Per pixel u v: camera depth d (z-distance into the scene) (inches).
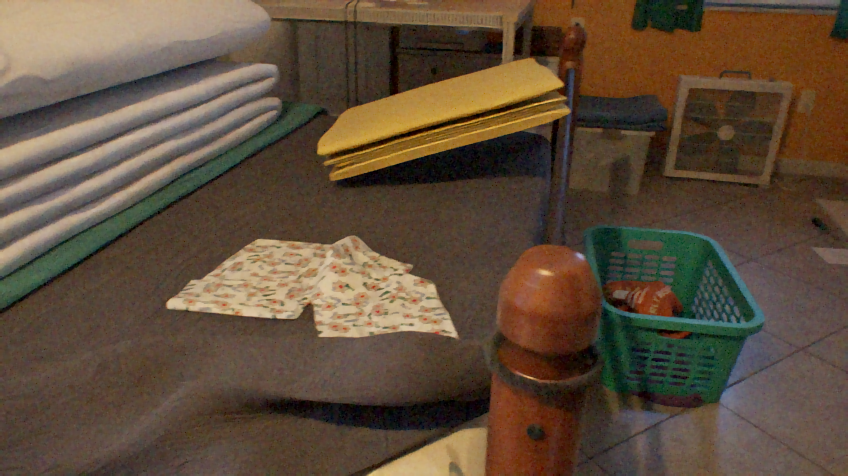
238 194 49.04
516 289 15.48
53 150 36.90
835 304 87.00
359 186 51.26
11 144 35.12
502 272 37.68
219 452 23.10
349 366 24.03
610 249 83.69
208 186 50.54
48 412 25.58
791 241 106.10
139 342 27.27
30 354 29.50
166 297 34.50
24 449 25.05
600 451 60.34
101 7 43.88
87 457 23.98
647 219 113.65
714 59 134.55
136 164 44.43
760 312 63.77
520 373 16.16
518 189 51.45
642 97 133.79
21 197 35.14
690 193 126.59
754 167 140.78
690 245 81.64
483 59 129.02
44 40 36.51
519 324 15.44
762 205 121.27
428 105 51.55
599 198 122.93
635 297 76.48
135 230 42.49
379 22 86.20
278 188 50.45
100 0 45.54
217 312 32.84
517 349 16.00
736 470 58.46
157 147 46.78
